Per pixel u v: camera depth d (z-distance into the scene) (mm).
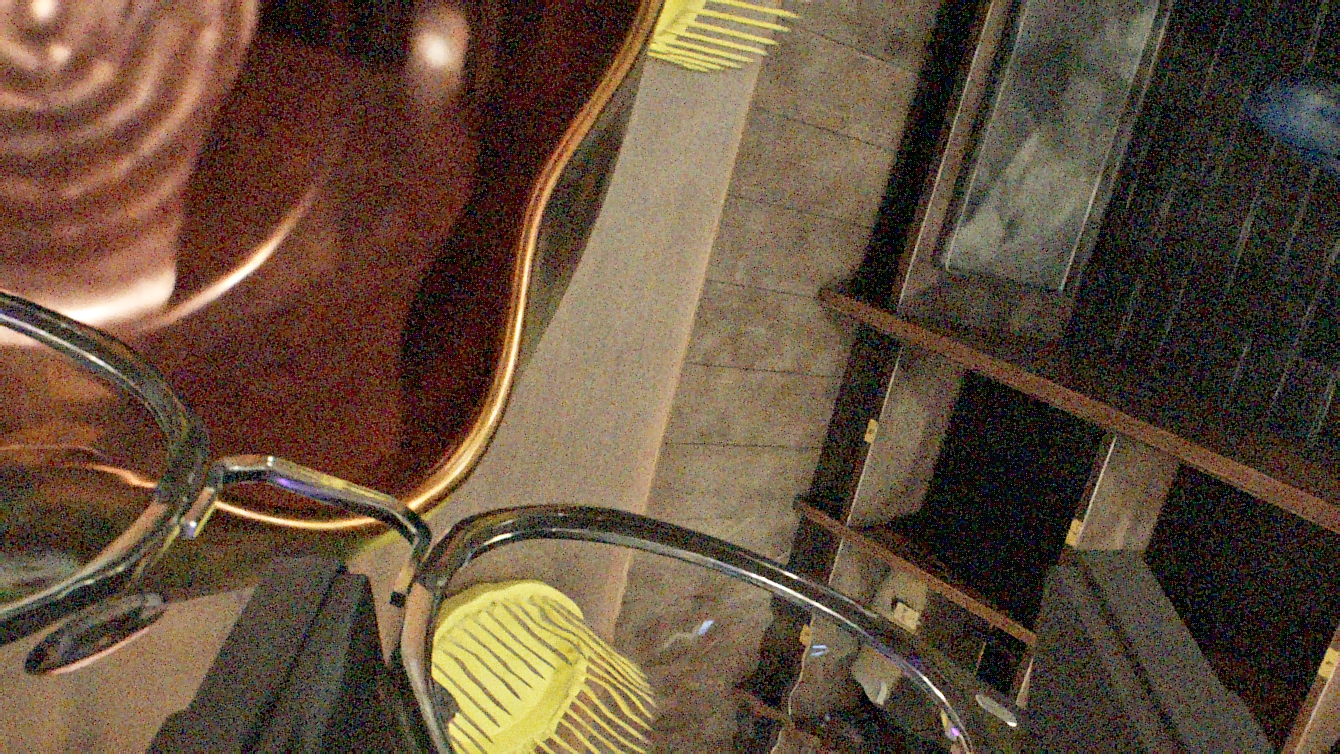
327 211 329
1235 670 1845
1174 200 1983
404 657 89
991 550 2059
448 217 335
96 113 280
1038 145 1849
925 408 1949
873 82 1724
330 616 90
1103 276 2079
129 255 302
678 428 1757
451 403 323
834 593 119
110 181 290
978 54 1672
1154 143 1997
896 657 120
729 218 1652
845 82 1687
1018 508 2210
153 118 291
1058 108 1844
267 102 310
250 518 225
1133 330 2050
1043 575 2012
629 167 418
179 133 297
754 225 1689
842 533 1942
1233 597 1954
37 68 265
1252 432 1763
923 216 1748
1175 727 81
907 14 1710
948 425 2013
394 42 320
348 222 331
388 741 103
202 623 377
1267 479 1405
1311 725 1483
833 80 1670
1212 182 1937
